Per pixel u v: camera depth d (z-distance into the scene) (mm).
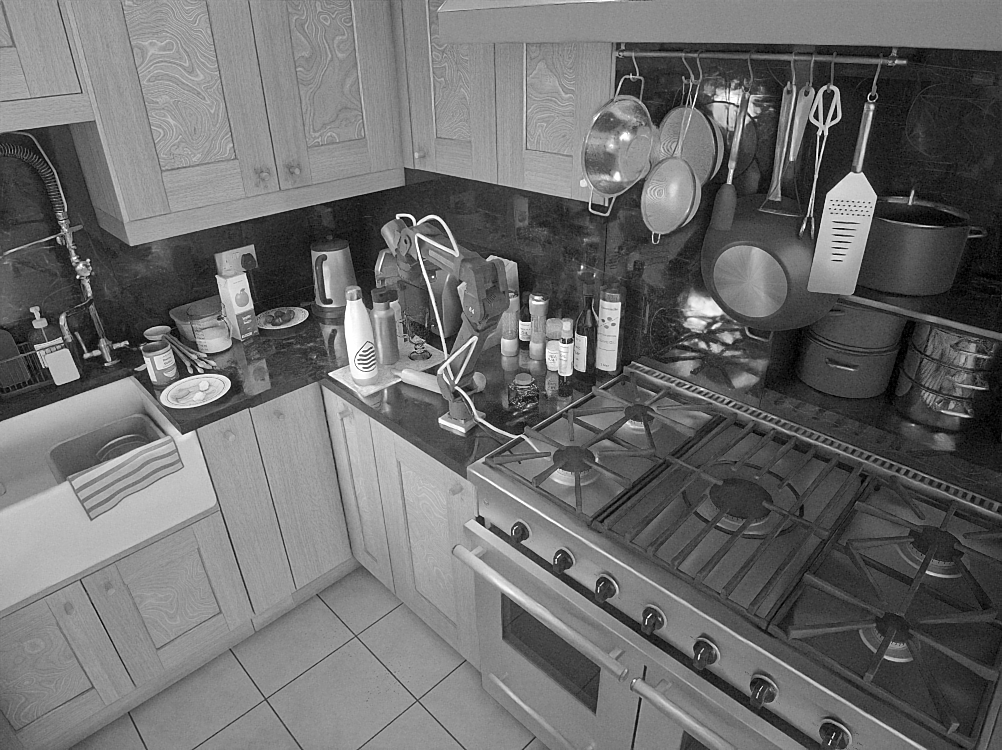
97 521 1490
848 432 1373
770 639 974
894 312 1225
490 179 1901
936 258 1219
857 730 898
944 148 1344
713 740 1020
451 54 1841
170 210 1681
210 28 1603
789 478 1281
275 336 2029
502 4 975
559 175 1706
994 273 1358
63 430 1790
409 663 1973
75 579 1516
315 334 2035
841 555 1143
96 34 1423
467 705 1842
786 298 1251
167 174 1645
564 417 1554
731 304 1354
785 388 1482
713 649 1046
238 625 1936
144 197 1622
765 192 1320
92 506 1461
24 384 1769
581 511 1227
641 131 1441
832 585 1027
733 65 1271
